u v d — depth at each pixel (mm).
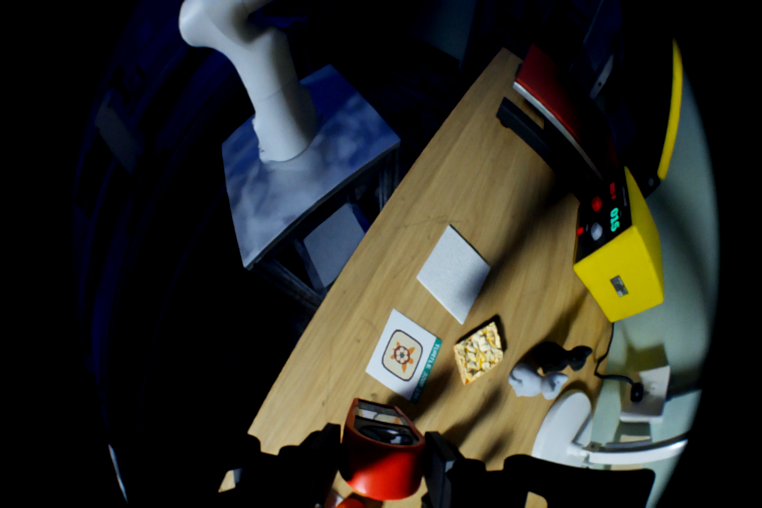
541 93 320
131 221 348
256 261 371
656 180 185
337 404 277
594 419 251
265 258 391
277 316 1120
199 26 118
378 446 67
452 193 385
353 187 459
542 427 255
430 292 331
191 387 896
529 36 2796
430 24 1666
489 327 302
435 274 335
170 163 523
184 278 1123
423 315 321
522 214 383
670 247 145
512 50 2309
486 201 385
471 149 421
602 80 464
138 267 691
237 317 1094
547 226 379
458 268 339
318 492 53
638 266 181
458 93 1747
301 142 417
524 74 335
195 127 594
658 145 114
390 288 331
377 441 70
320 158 427
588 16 2127
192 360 958
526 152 437
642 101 147
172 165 546
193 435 778
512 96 507
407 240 354
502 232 368
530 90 321
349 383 287
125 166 301
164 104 727
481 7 1222
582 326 318
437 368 298
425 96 1694
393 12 1762
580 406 247
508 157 425
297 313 1134
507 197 391
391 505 229
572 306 330
